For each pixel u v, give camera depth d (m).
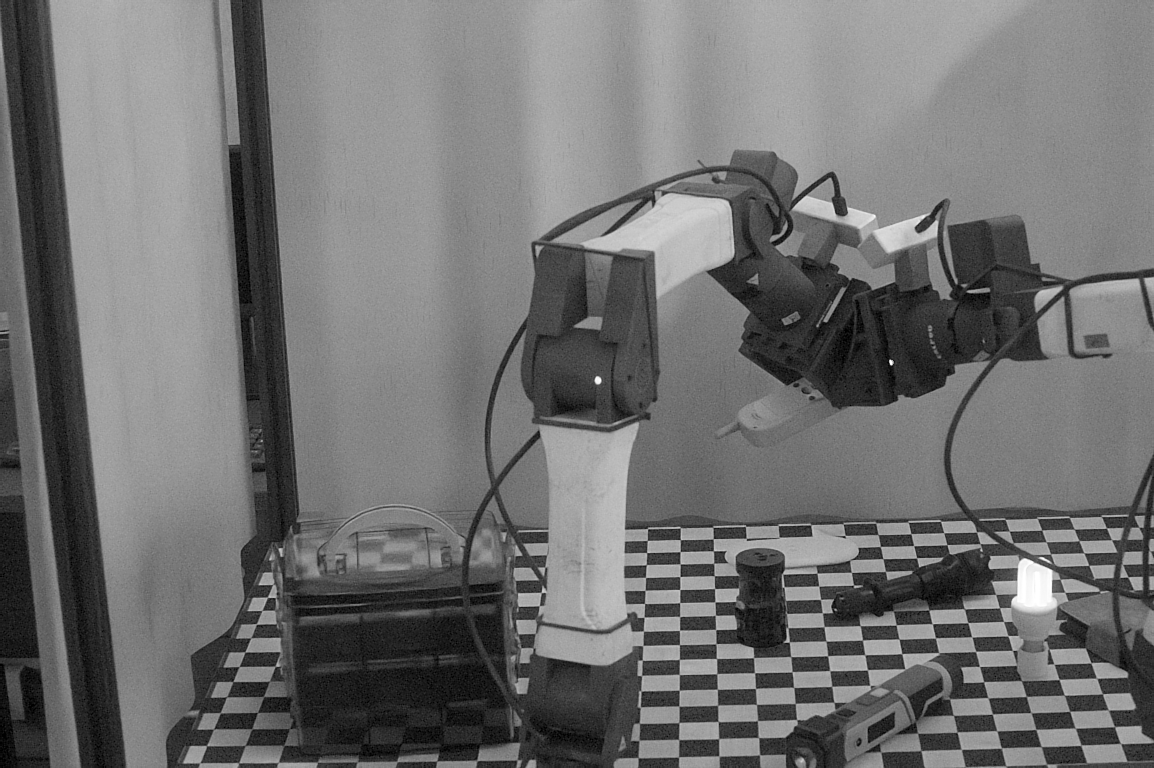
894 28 2.641
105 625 1.889
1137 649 1.967
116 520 2.115
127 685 2.156
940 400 2.759
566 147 2.701
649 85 2.670
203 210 2.597
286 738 2.304
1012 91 2.673
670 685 2.389
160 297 2.374
